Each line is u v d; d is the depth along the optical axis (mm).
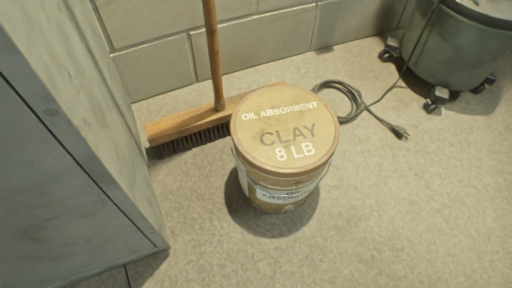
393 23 1123
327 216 750
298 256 697
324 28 1005
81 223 439
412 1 1060
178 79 931
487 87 1018
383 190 790
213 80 706
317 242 715
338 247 709
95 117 388
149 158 828
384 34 1153
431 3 767
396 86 998
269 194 653
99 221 456
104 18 676
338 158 841
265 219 744
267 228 732
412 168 828
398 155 850
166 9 728
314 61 1049
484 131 907
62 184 351
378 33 1138
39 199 354
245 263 686
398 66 1053
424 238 720
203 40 853
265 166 558
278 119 617
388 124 887
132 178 511
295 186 612
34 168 310
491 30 686
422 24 826
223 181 796
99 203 417
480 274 670
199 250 699
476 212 757
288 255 698
